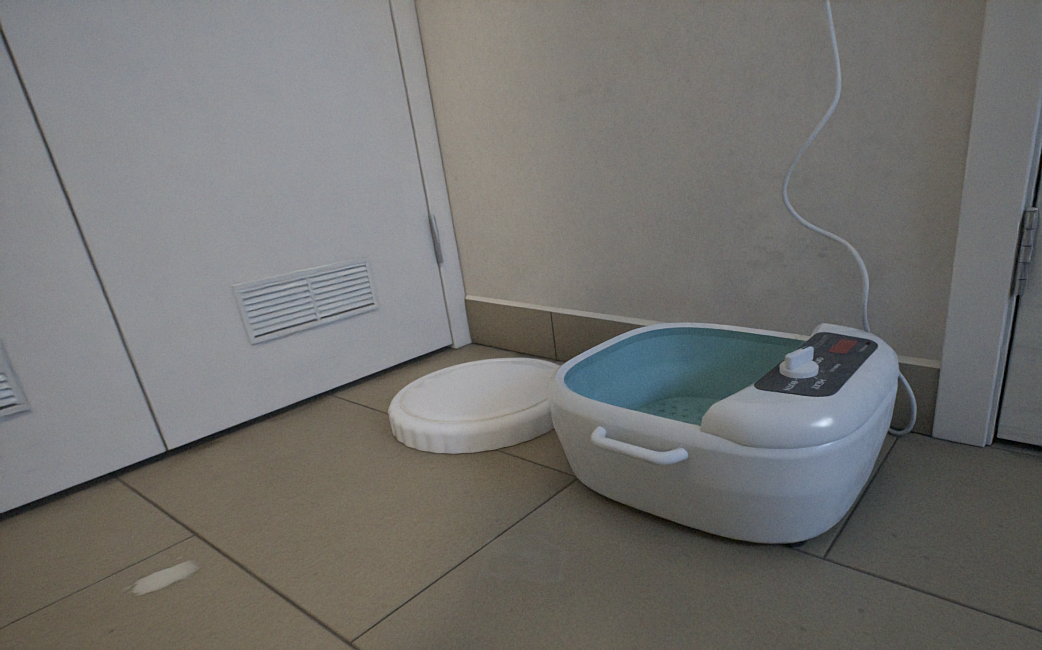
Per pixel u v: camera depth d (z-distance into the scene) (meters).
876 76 0.694
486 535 0.652
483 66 1.011
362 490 0.752
